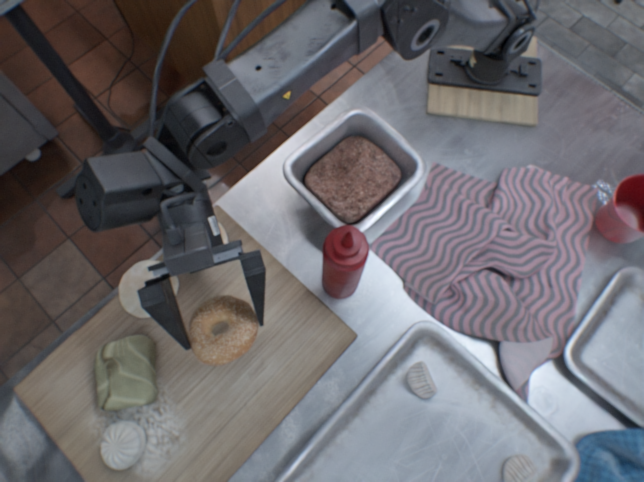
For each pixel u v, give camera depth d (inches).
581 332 24.53
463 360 24.31
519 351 24.30
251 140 18.32
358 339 25.32
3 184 65.02
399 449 23.43
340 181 27.68
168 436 22.85
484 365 24.00
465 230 26.37
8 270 60.77
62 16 75.22
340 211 26.28
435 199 27.79
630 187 25.66
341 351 24.19
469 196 28.08
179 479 22.21
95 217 17.17
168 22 58.32
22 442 23.67
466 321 25.01
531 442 23.50
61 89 70.41
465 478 22.97
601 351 25.00
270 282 25.46
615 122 29.88
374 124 27.11
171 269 16.43
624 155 29.06
